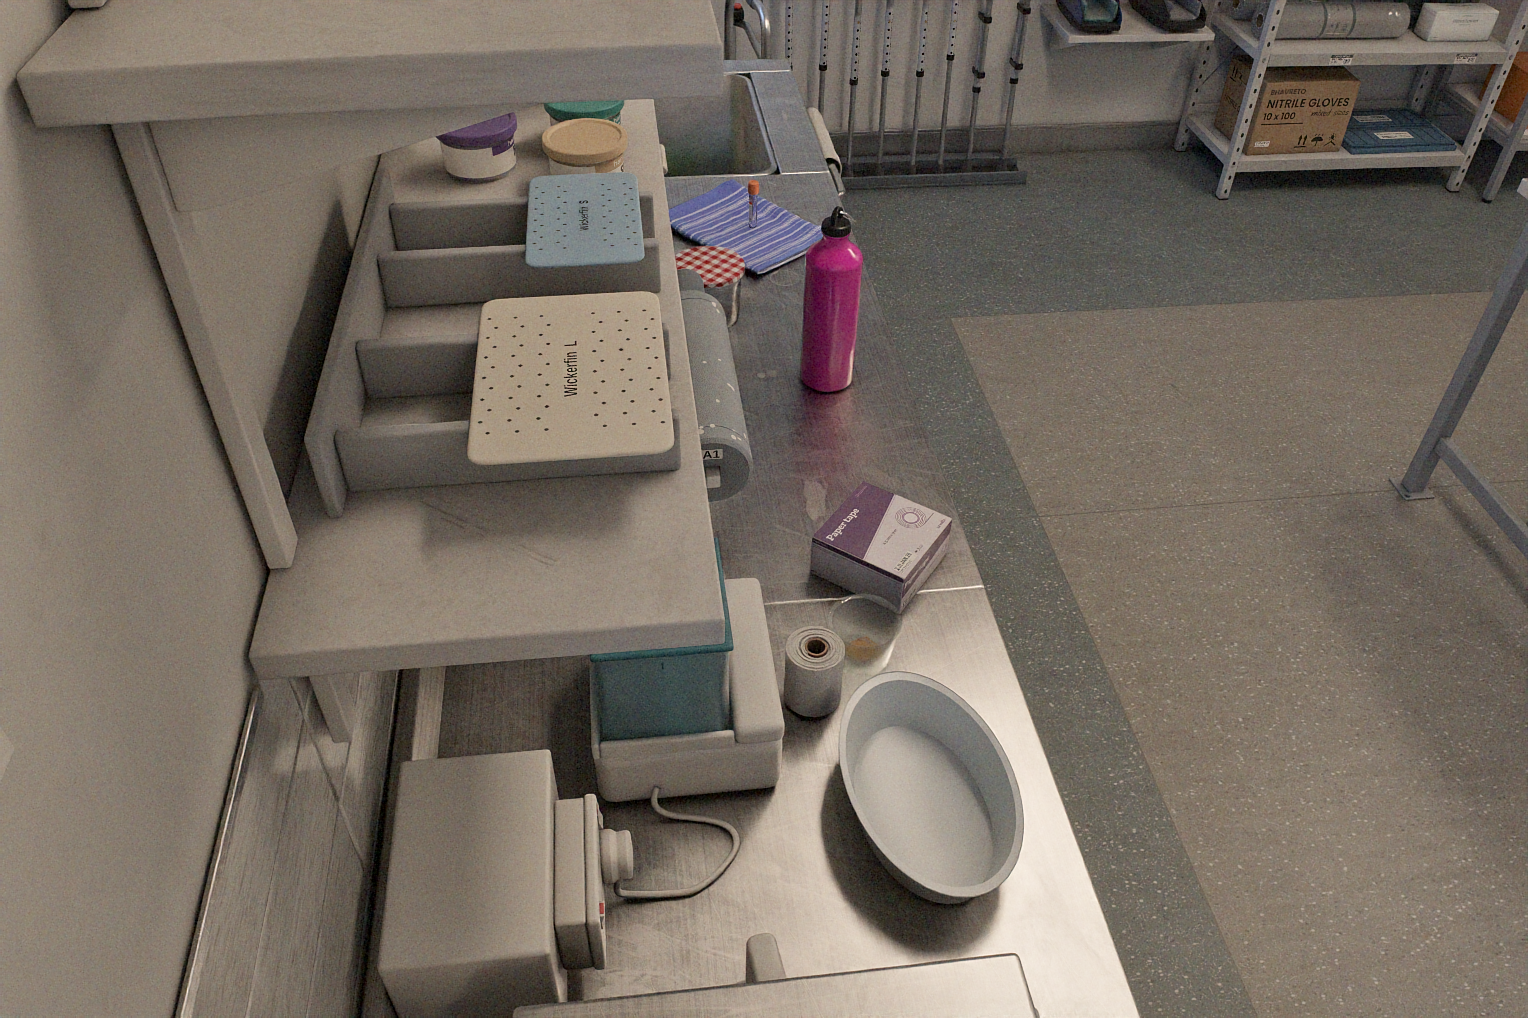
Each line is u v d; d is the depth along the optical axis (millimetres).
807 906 1007
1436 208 3931
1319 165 3894
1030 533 2685
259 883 654
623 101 1108
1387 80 4166
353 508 740
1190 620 2488
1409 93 4192
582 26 468
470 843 890
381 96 452
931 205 3865
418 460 740
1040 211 3848
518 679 1190
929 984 770
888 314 3364
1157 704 2317
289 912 703
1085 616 2493
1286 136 3853
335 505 725
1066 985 956
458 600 682
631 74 459
